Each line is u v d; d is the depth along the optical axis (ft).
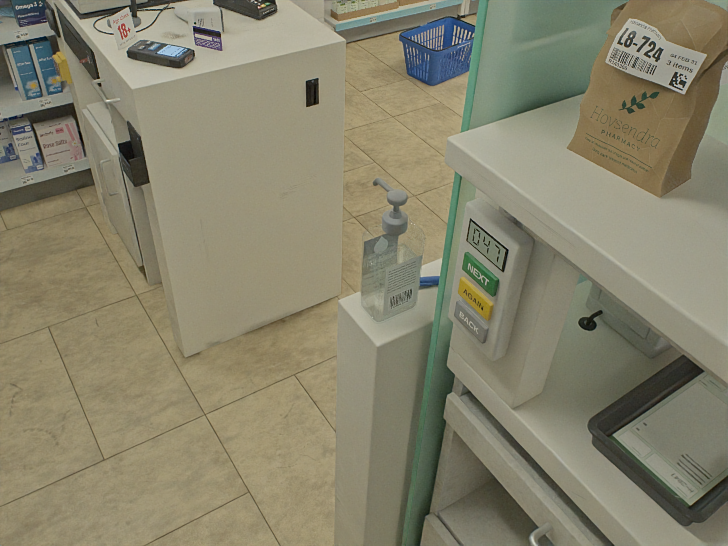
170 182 6.206
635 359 2.939
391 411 3.328
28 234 9.069
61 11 6.915
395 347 3.023
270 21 6.597
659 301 1.692
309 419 7.049
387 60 13.290
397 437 3.514
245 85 6.052
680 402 2.756
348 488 3.934
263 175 6.731
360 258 8.940
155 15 6.611
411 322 3.056
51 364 7.465
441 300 2.826
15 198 9.426
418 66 13.054
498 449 2.925
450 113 11.842
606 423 2.602
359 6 13.461
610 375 2.869
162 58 5.774
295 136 6.669
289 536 6.115
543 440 2.619
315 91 6.438
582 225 1.877
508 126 2.259
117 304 8.172
